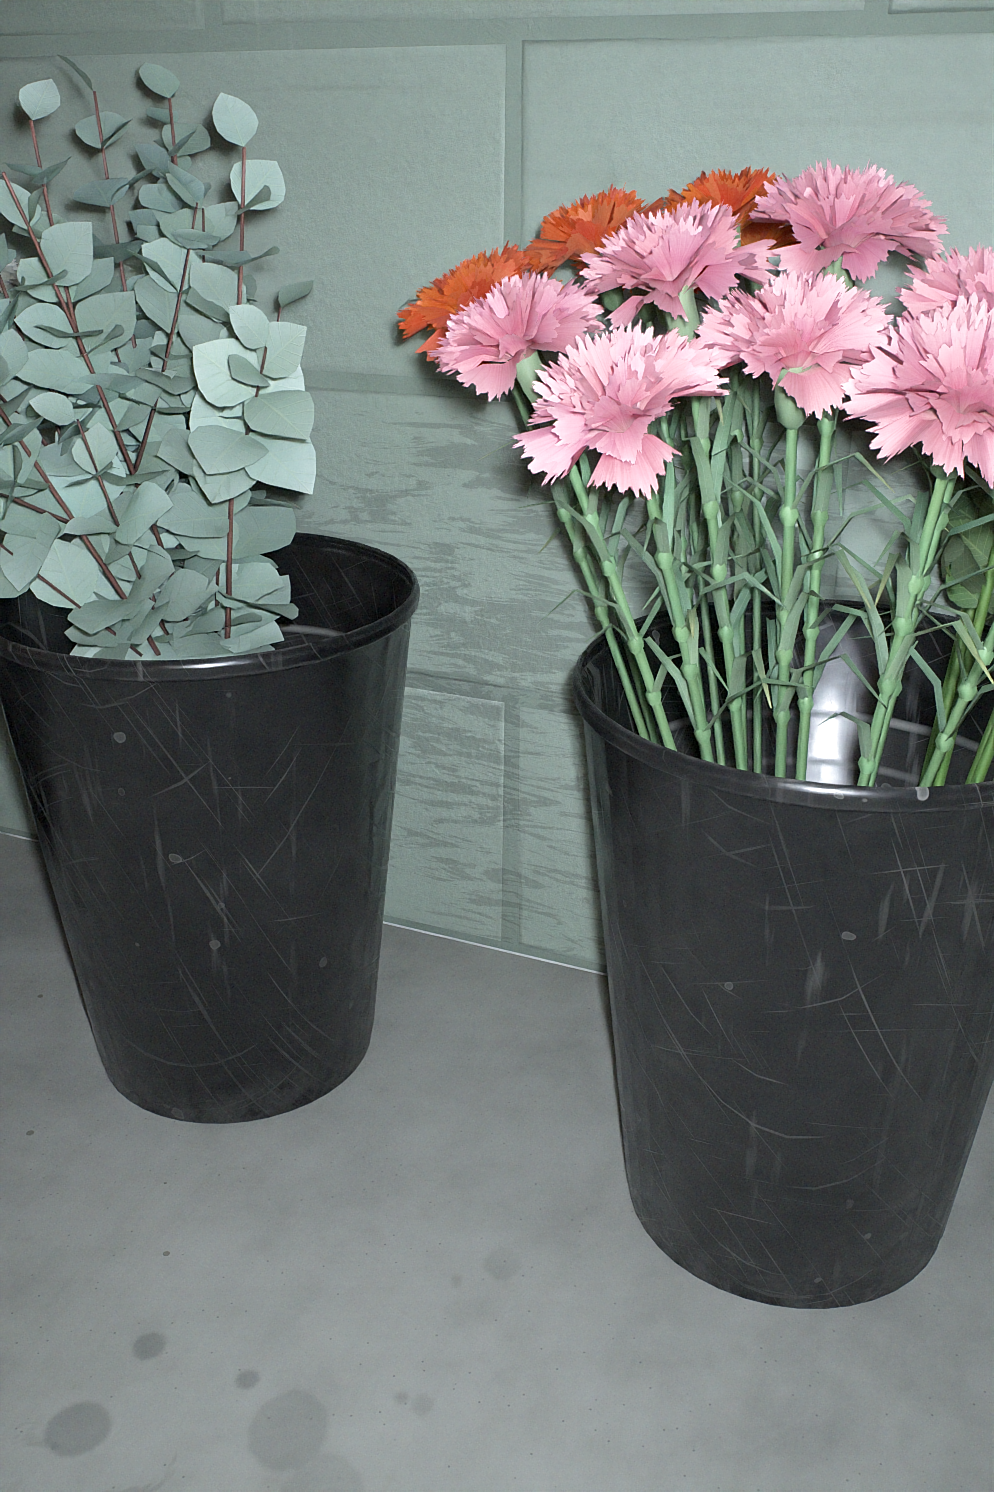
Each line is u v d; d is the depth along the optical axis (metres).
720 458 0.559
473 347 0.505
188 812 0.736
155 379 0.661
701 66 0.756
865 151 0.739
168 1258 0.749
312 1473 0.629
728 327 0.482
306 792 0.756
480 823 0.997
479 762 0.978
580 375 0.469
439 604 0.943
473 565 0.922
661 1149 0.713
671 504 0.522
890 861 0.577
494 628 0.933
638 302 0.486
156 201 0.703
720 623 0.588
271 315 0.916
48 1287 0.730
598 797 0.666
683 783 0.596
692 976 0.641
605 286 0.507
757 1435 0.647
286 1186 0.800
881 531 0.808
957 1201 0.788
